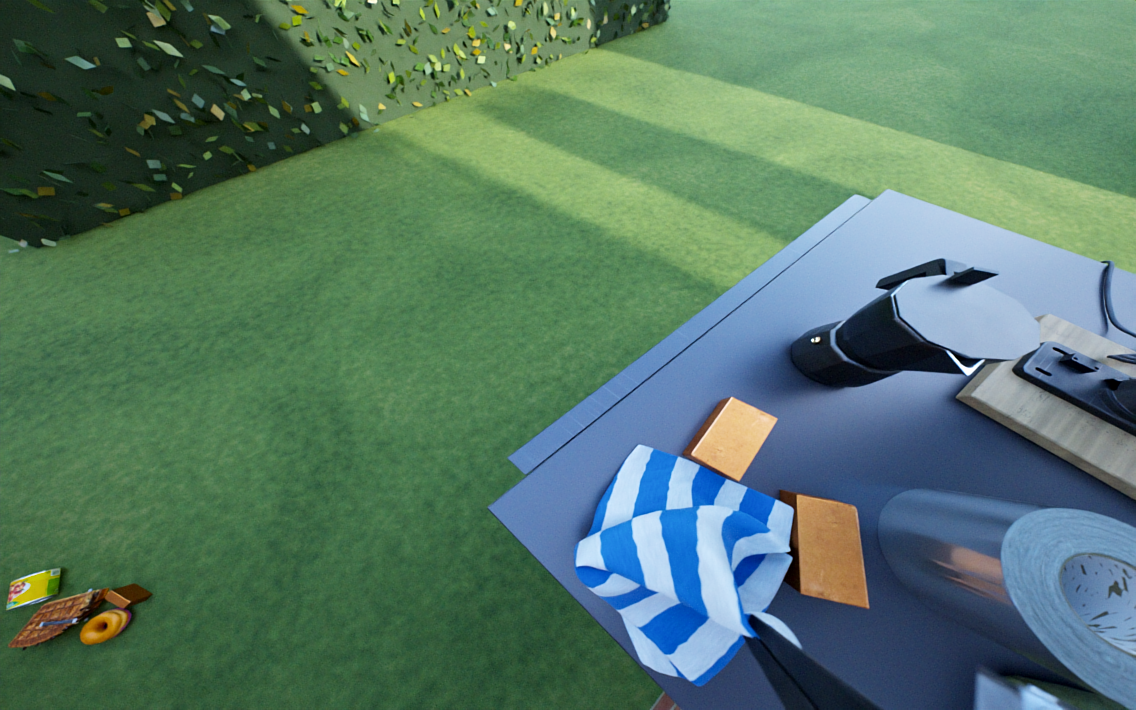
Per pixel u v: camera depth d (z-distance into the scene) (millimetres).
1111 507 263
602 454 289
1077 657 161
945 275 235
